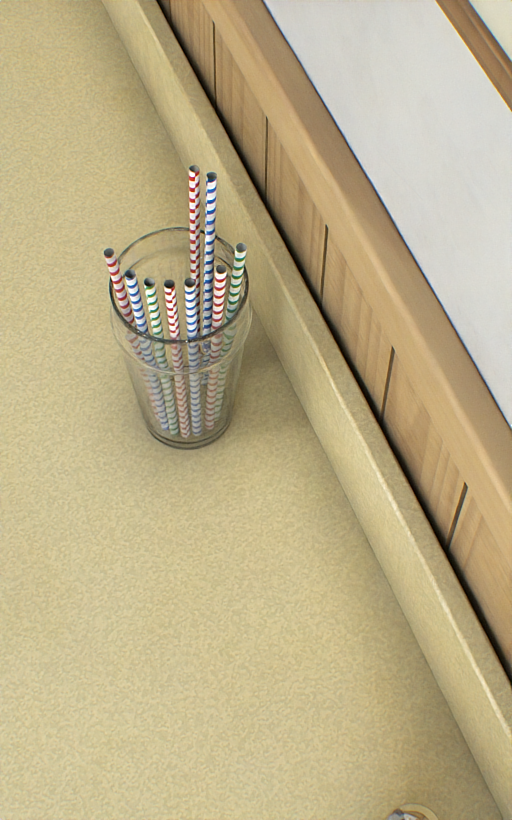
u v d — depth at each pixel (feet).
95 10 3.703
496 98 1.825
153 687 2.785
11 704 2.763
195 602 2.876
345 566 2.919
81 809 2.661
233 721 2.753
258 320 3.214
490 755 2.590
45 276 3.270
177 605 2.872
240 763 2.711
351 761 2.715
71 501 2.985
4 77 3.581
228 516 2.972
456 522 2.582
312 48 2.471
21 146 3.464
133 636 2.838
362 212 2.383
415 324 2.274
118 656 2.817
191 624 2.852
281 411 3.098
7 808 2.659
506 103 1.735
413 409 2.565
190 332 2.595
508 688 2.484
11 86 3.565
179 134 3.345
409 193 2.265
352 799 2.677
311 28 2.437
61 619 2.854
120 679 2.793
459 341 2.260
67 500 2.986
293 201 2.853
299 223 2.867
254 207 3.003
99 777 2.693
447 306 2.279
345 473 2.928
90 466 3.027
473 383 2.220
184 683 2.790
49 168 3.430
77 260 3.293
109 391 3.119
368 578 2.906
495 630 2.537
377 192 2.413
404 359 2.355
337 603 2.878
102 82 3.572
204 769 2.704
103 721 2.749
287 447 3.054
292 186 2.821
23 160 3.442
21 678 2.790
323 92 2.500
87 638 2.834
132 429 3.072
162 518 2.968
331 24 2.331
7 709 2.758
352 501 2.952
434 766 2.710
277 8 2.580
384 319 2.385
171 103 3.311
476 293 2.138
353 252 2.421
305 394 3.028
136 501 2.987
